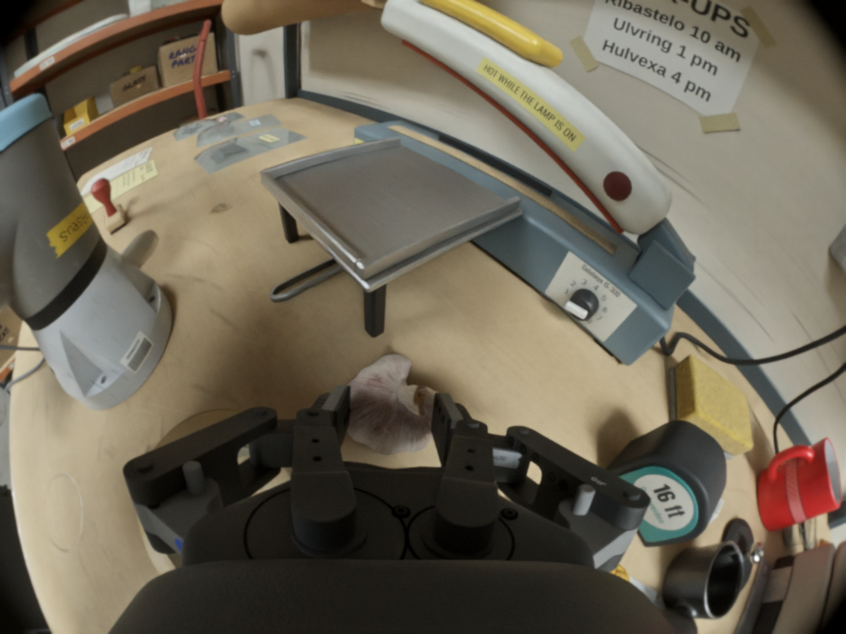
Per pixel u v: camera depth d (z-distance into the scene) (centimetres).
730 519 13.3
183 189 32.2
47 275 7.3
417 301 24.0
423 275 25.9
